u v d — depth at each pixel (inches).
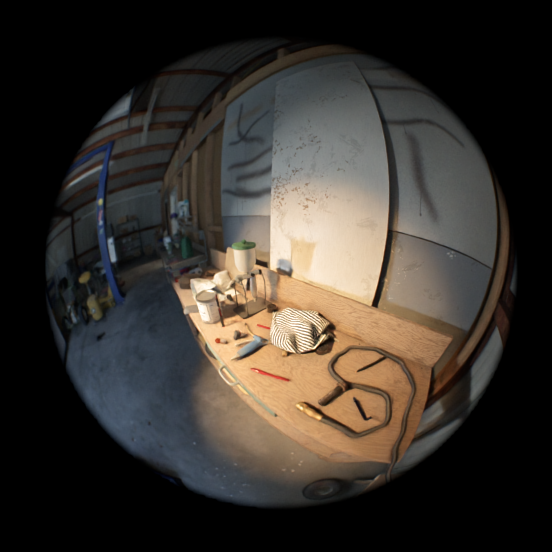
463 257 10.52
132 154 76.22
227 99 29.72
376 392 12.38
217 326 25.53
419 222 15.25
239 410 34.72
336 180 20.98
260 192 35.26
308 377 16.71
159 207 224.47
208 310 24.88
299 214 27.71
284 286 30.72
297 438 20.01
